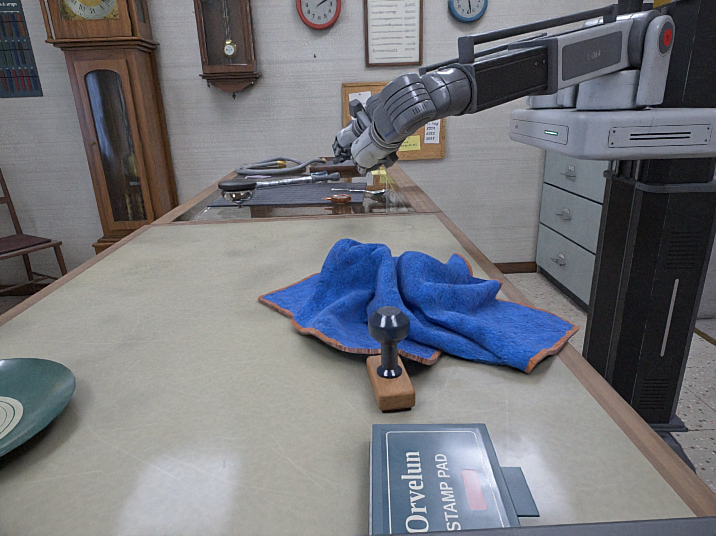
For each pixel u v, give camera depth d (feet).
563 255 9.073
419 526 0.766
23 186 9.645
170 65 8.993
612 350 4.239
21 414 1.170
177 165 9.604
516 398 1.182
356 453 1.017
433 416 1.127
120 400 1.236
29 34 8.747
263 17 8.776
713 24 3.256
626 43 2.958
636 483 0.911
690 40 3.307
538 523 0.834
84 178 9.630
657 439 1.031
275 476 0.963
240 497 0.914
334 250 1.745
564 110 3.694
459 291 1.541
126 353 1.475
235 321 1.667
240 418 1.146
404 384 1.154
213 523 0.859
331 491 0.920
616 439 1.029
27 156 9.455
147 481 0.962
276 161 5.921
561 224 9.110
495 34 2.418
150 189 8.963
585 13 2.826
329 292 1.614
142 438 1.089
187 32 8.818
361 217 3.129
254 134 9.453
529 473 0.945
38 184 9.641
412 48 9.015
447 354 1.398
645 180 3.733
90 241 10.063
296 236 2.717
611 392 1.199
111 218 9.055
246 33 8.392
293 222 3.044
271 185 4.244
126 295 1.941
